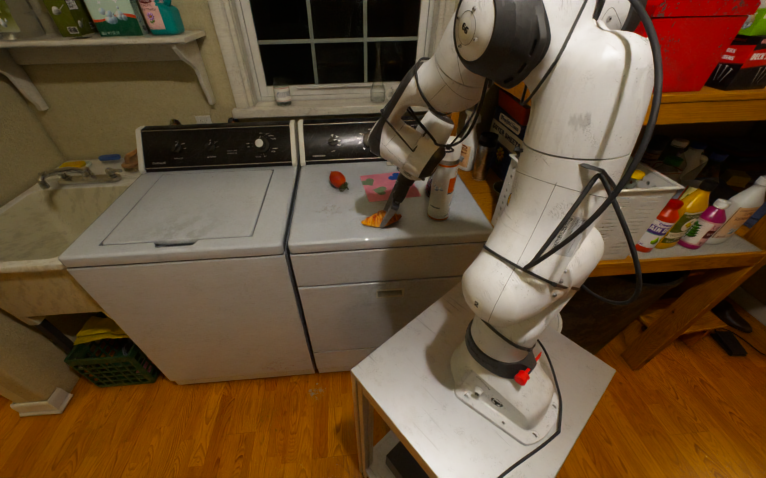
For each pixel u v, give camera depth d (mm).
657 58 241
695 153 1112
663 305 1591
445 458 557
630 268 1012
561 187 341
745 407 1410
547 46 303
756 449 1284
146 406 1444
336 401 1451
